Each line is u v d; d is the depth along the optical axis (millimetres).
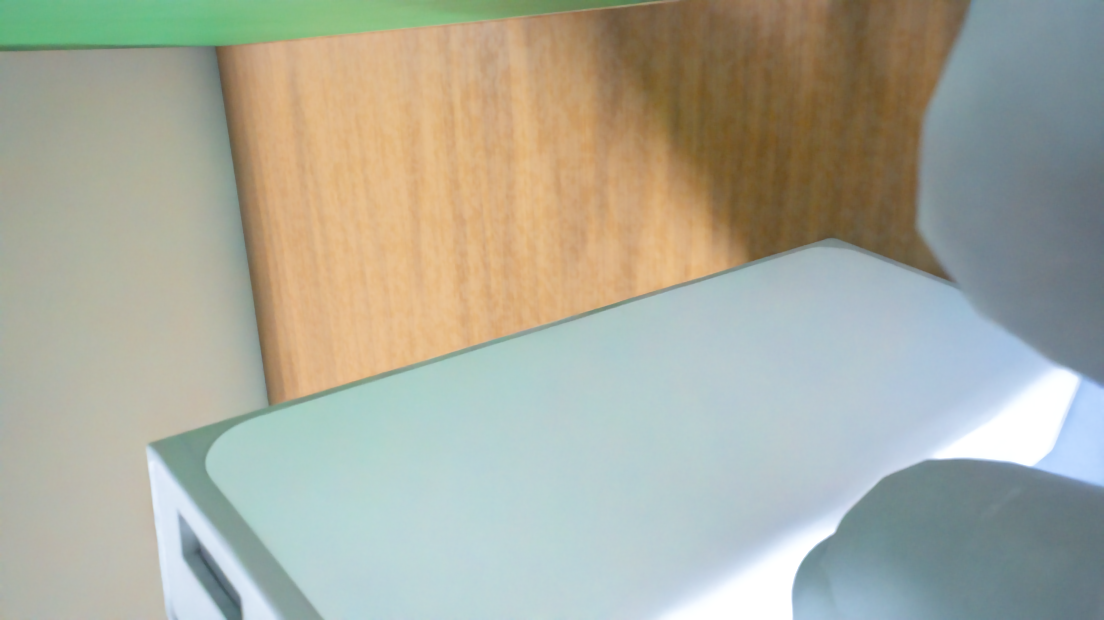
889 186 139
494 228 210
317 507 72
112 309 284
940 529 58
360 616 62
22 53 254
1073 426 127
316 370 292
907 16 131
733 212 160
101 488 292
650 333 107
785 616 81
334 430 82
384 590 64
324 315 280
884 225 141
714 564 71
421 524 71
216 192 301
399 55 220
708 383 97
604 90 175
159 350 297
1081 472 127
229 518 70
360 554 68
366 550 68
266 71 269
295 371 304
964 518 58
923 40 130
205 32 185
